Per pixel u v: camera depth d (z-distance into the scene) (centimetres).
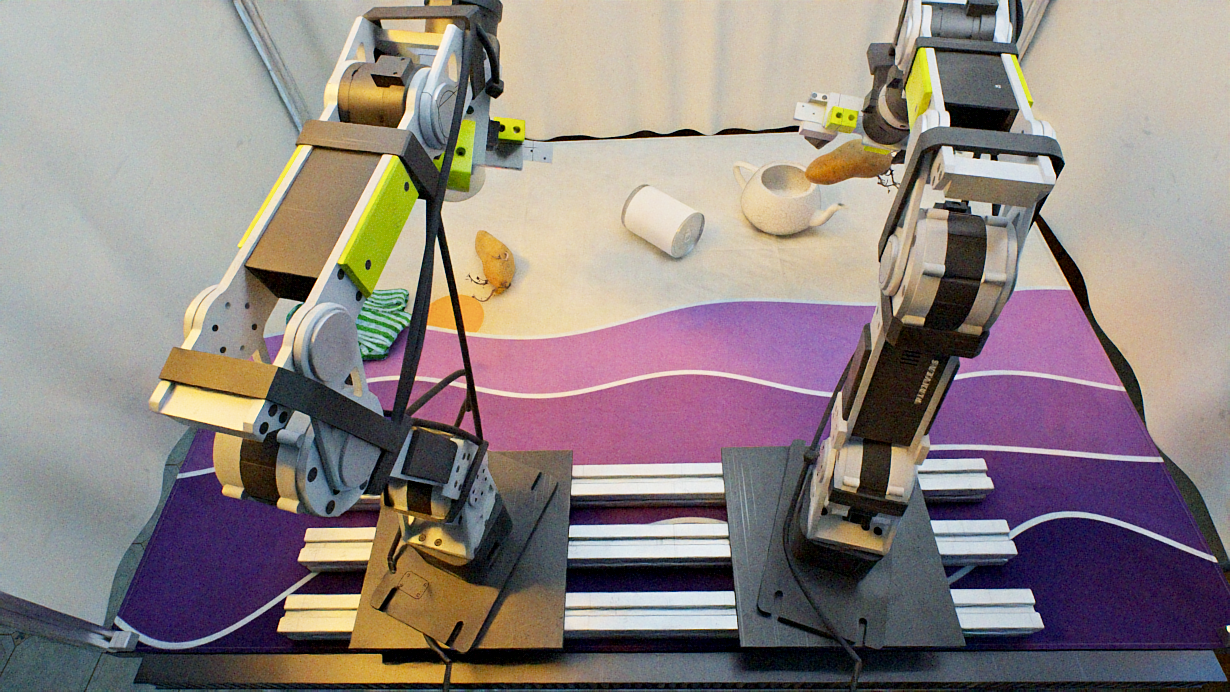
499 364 94.9
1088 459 81.7
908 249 45.3
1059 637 69.9
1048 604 71.9
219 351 37.3
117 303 79.3
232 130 102.8
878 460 58.1
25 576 67.1
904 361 52.3
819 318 97.0
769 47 111.0
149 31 86.0
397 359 96.4
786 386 90.3
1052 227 104.8
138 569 79.5
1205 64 75.7
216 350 37.1
